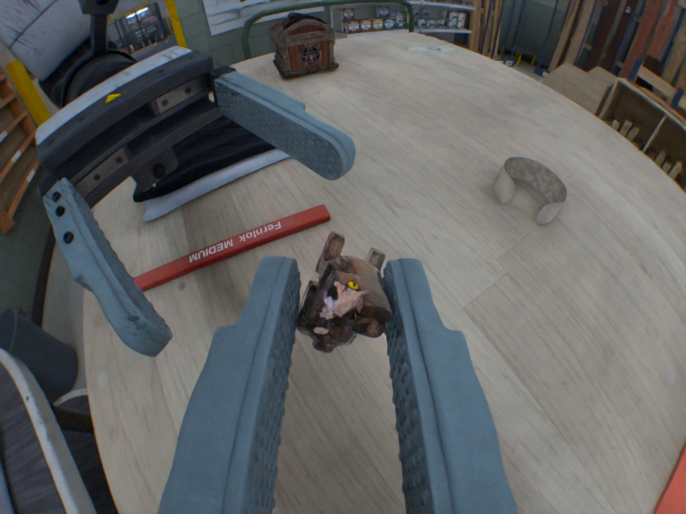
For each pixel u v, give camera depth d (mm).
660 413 91
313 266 169
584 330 136
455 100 310
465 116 284
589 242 176
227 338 57
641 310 138
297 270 95
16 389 111
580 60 2805
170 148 141
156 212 191
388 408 121
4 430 81
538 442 103
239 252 173
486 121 279
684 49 1127
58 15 66
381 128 262
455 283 160
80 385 843
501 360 132
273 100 117
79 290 1161
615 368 118
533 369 127
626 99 1194
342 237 96
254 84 123
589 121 320
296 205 200
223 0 1590
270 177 220
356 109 288
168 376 127
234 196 209
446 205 198
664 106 822
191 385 125
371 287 65
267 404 51
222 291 159
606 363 121
